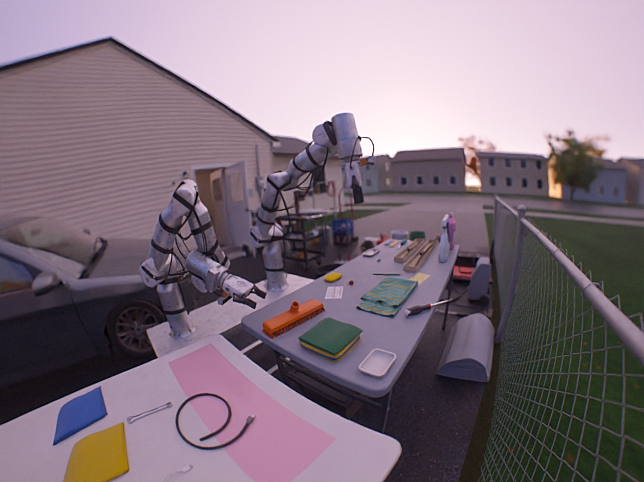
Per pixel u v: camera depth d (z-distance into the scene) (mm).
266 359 1522
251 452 271
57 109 1414
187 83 3700
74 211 2096
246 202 4729
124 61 2194
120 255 1398
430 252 1478
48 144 1437
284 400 441
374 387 472
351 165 843
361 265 1395
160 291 811
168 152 3774
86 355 789
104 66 1886
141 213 3435
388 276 1129
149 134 3289
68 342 667
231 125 4994
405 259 1384
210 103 4364
